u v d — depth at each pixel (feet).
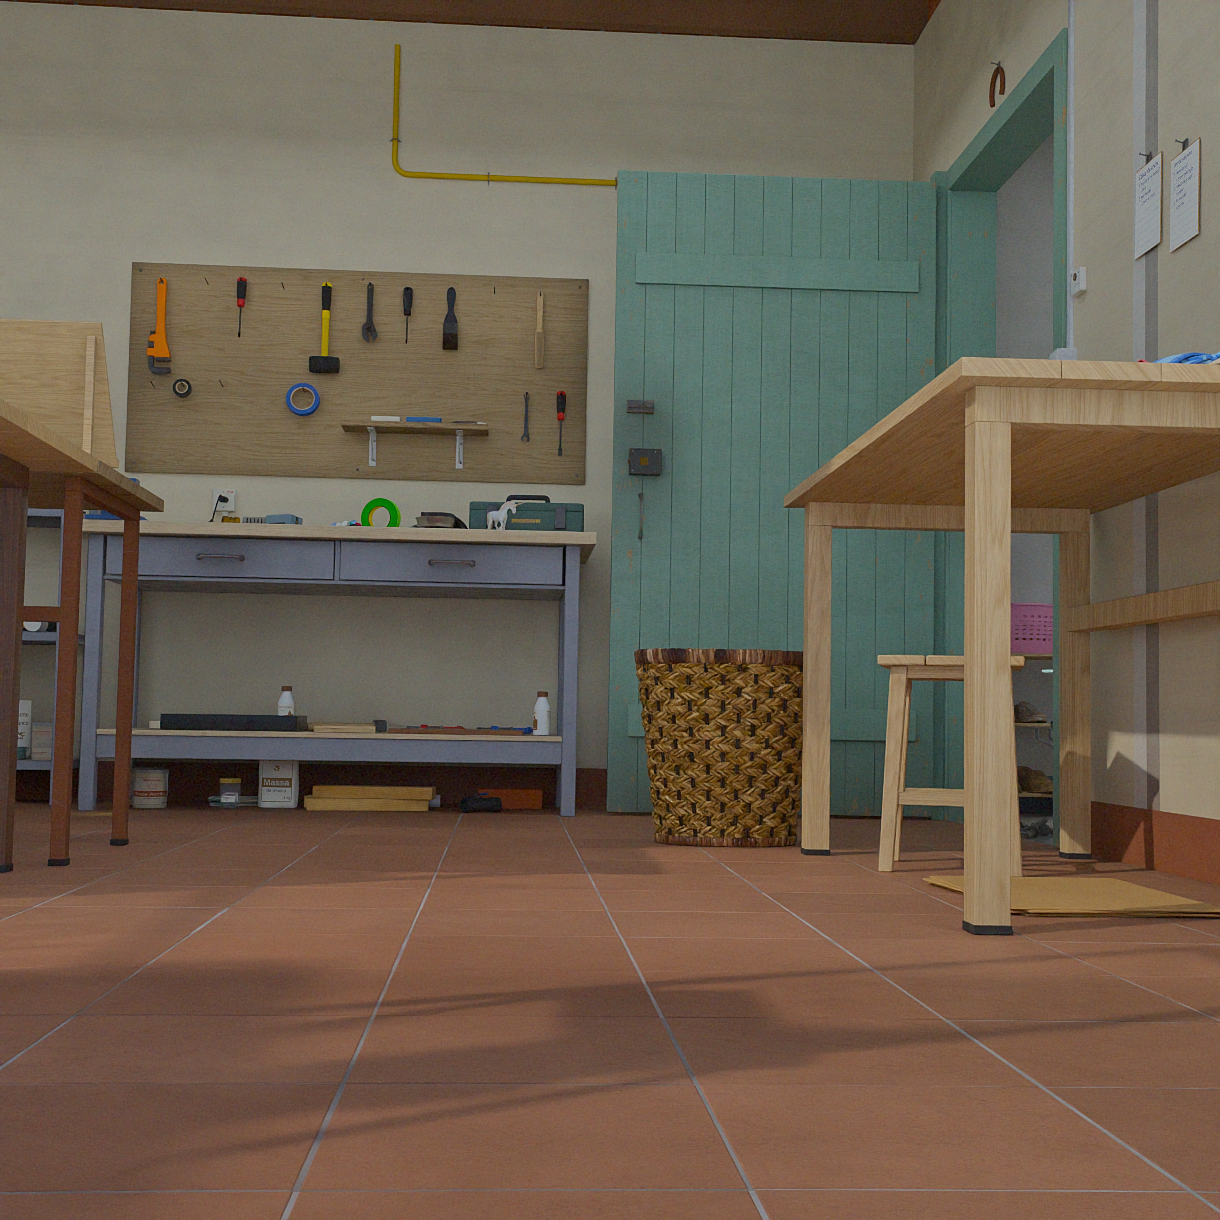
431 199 18.377
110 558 15.963
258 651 17.915
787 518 16.681
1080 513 12.335
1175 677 11.099
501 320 18.286
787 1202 3.390
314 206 18.284
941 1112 4.196
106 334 18.035
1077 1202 3.440
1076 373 7.715
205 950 6.768
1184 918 8.562
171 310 18.048
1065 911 8.464
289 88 18.354
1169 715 11.185
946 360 16.975
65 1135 3.829
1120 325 12.251
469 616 18.094
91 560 15.956
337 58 18.413
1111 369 7.728
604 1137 3.881
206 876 9.759
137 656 17.551
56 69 18.194
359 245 18.288
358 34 18.447
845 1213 3.324
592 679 18.138
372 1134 3.873
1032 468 10.433
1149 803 11.497
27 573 17.806
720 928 7.765
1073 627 12.134
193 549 16.022
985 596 7.824
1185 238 11.052
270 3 18.145
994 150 15.888
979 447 7.871
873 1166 3.676
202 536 16.055
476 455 18.166
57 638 16.677
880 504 12.238
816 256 16.884
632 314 16.715
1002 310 18.732
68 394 10.611
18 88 18.152
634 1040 5.044
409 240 18.330
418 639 18.039
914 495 11.768
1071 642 12.264
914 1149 3.829
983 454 7.870
